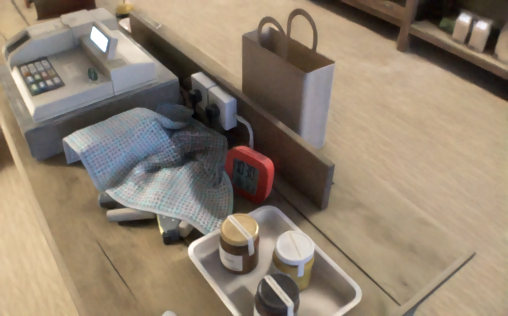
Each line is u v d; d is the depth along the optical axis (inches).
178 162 40.62
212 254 33.66
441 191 91.29
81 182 39.78
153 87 45.00
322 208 37.22
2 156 98.49
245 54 43.18
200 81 44.55
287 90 39.65
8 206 86.22
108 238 34.81
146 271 32.47
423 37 132.79
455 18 140.92
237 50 140.04
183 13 164.46
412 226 36.13
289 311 26.35
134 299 30.58
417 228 35.96
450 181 93.73
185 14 163.67
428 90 123.28
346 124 109.44
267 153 41.31
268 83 41.80
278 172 40.98
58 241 34.41
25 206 86.35
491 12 138.70
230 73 55.39
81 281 31.58
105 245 34.26
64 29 47.04
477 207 87.67
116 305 30.15
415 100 118.90
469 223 84.28
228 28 153.49
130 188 36.99
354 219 36.73
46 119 40.13
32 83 41.81
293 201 38.29
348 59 136.59
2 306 68.60
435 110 115.31
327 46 143.44
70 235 34.93
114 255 33.53
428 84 125.95
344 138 105.00
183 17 161.36
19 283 72.23
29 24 68.64
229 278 32.00
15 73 44.31
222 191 38.07
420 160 99.10
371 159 99.13
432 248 34.32
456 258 33.52
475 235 81.88
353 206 37.89
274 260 29.93
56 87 41.38
